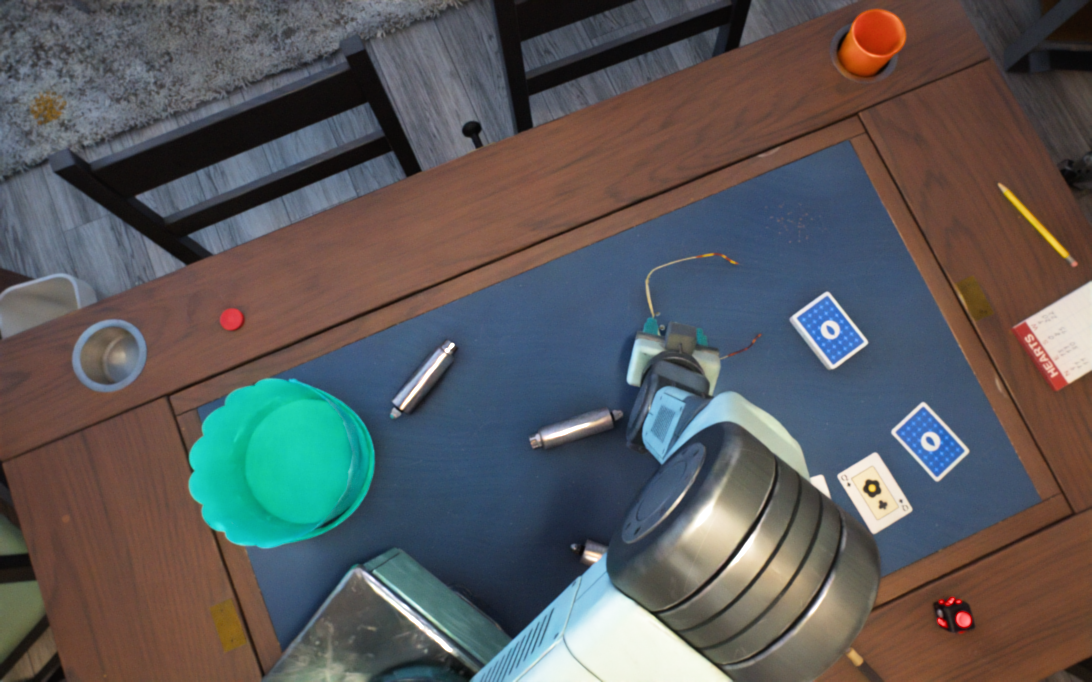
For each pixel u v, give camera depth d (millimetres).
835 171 973
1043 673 863
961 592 878
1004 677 862
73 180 868
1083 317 935
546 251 948
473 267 944
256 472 889
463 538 882
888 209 965
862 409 917
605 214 961
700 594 291
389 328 927
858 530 315
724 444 310
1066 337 930
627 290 940
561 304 936
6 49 1796
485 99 1803
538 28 983
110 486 887
